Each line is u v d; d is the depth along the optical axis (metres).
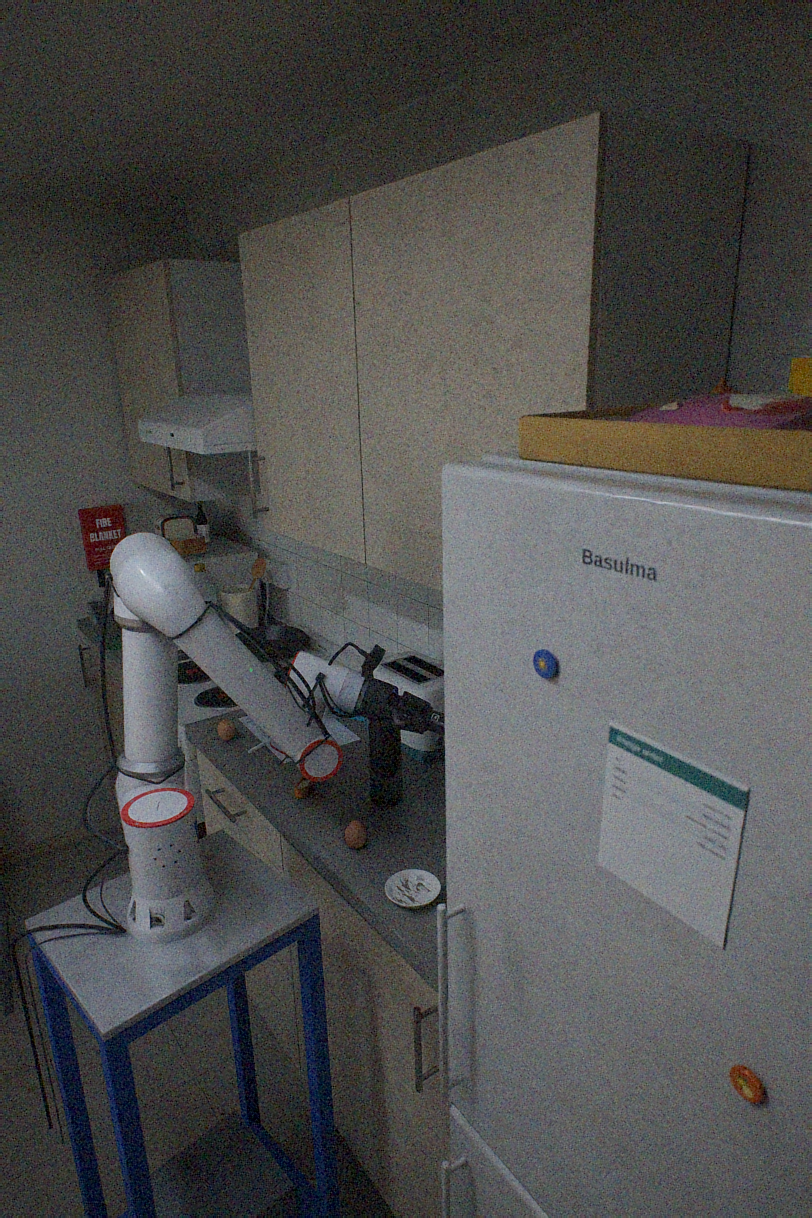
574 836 0.849
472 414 1.276
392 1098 1.483
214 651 1.216
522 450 0.882
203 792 2.103
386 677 1.856
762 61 1.117
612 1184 0.920
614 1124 0.894
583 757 0.813
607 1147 0.914
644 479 0.757
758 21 1.111
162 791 1.332
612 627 0.744
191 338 2.324
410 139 1.757
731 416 0.751
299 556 2.624
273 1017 1.993
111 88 1.606
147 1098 2.027
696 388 1.211
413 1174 1.473
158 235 2.777
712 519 0.633
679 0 1.197
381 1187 1.618
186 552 2.737
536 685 0.850
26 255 2.559
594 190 0.999
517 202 1.108
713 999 0.736
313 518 1.801
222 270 2.330
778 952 0.666
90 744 3.076
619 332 1.082
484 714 0.938
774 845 0.648
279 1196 1.537
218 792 1.932
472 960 1.075
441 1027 1.096
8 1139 1.934
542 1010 0.964
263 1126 1.801
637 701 0.737
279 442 1.864
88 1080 2.083
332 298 1.548
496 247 1.158
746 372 1.225
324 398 1.652
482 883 1.016
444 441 1.350
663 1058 0.807
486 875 1.005
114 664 2.565
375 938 1.403
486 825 0.982
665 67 1.236
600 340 1.065
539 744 0.866
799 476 0.636
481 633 0.911
